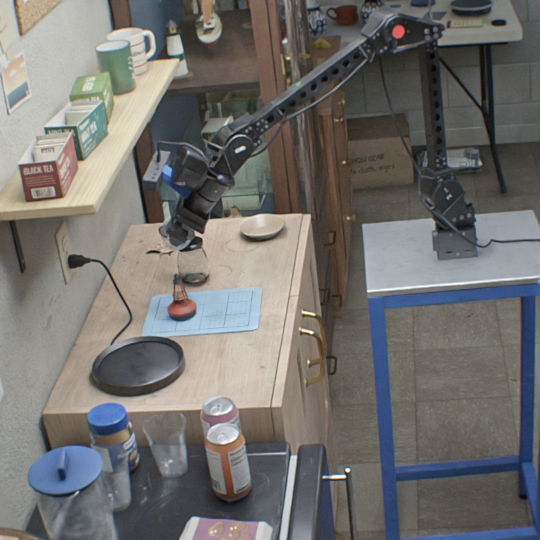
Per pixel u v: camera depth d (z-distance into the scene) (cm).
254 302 224.1
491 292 229.0
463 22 448.2
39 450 197.9
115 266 247.5
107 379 201.8
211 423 179.9
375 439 326.5
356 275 420.9
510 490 296.9
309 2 456.1
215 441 173.2
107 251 250.4
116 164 190.2
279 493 178.2
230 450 172.4
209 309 223.8
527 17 493.7
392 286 230.5
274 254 243.2
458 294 229.6
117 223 260.1
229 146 208.3
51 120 195.0
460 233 231.4
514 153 510.4
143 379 200.3
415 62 509.9
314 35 453.0
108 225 252.4
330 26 466.2
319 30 451.4
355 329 385.2
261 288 229.8
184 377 202.3
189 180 209.8
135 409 194.6
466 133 522.7
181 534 171.7
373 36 210.9
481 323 378.1
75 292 225.3
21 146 197.8
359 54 213.5
